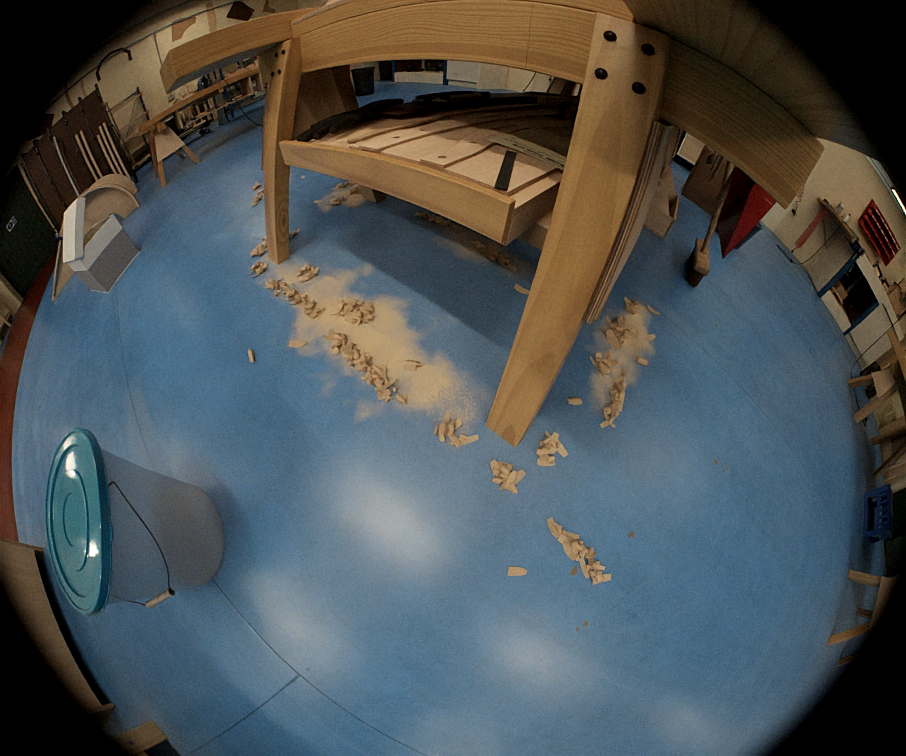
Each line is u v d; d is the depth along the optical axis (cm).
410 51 21.4
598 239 23.8
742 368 62.9
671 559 40.4
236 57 20.1
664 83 11.1
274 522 41.9
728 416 55.1
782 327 77.9
